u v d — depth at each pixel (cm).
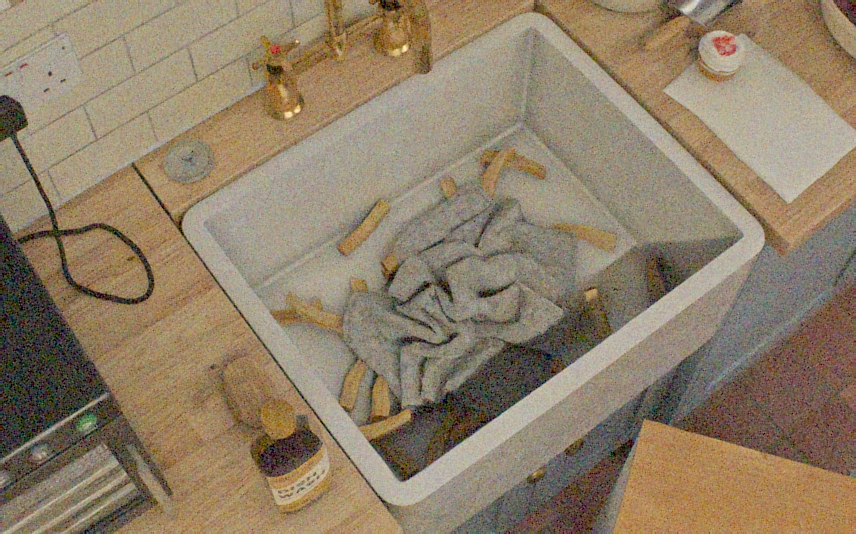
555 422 142.6
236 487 128.9
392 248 172.2
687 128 153.9
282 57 145.6
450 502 139.3
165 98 146.5
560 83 166.7
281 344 139.0
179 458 130.6
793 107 155.7
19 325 104.7
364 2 158.4
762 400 231.3
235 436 132.0
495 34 163.3
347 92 156.8
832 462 224.2
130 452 110.1
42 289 106.7
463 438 155.8
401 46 159.4
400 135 163.5
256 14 145.8
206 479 129.3
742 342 200.7
